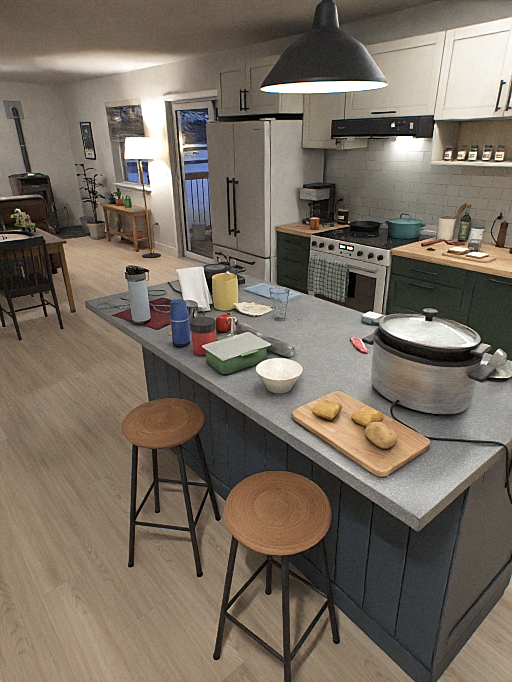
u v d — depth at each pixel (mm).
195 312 1946
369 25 3629
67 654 1668
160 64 5869
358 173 4049
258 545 1269
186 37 4215
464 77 2908
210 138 4310
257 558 2007
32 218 5636
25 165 8361
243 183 4123
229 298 2148
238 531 1312
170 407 1912
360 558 1616
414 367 1302
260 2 3115
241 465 2095
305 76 1263
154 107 6265
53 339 4180
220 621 1566
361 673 1592
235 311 2166
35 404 3180
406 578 1466
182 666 1620
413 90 3170
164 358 1788
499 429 1290
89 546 2085
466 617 1577
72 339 4173
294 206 4207
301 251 4001
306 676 1585
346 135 3685
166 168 6460
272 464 1889
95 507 2297
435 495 1062
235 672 1599
